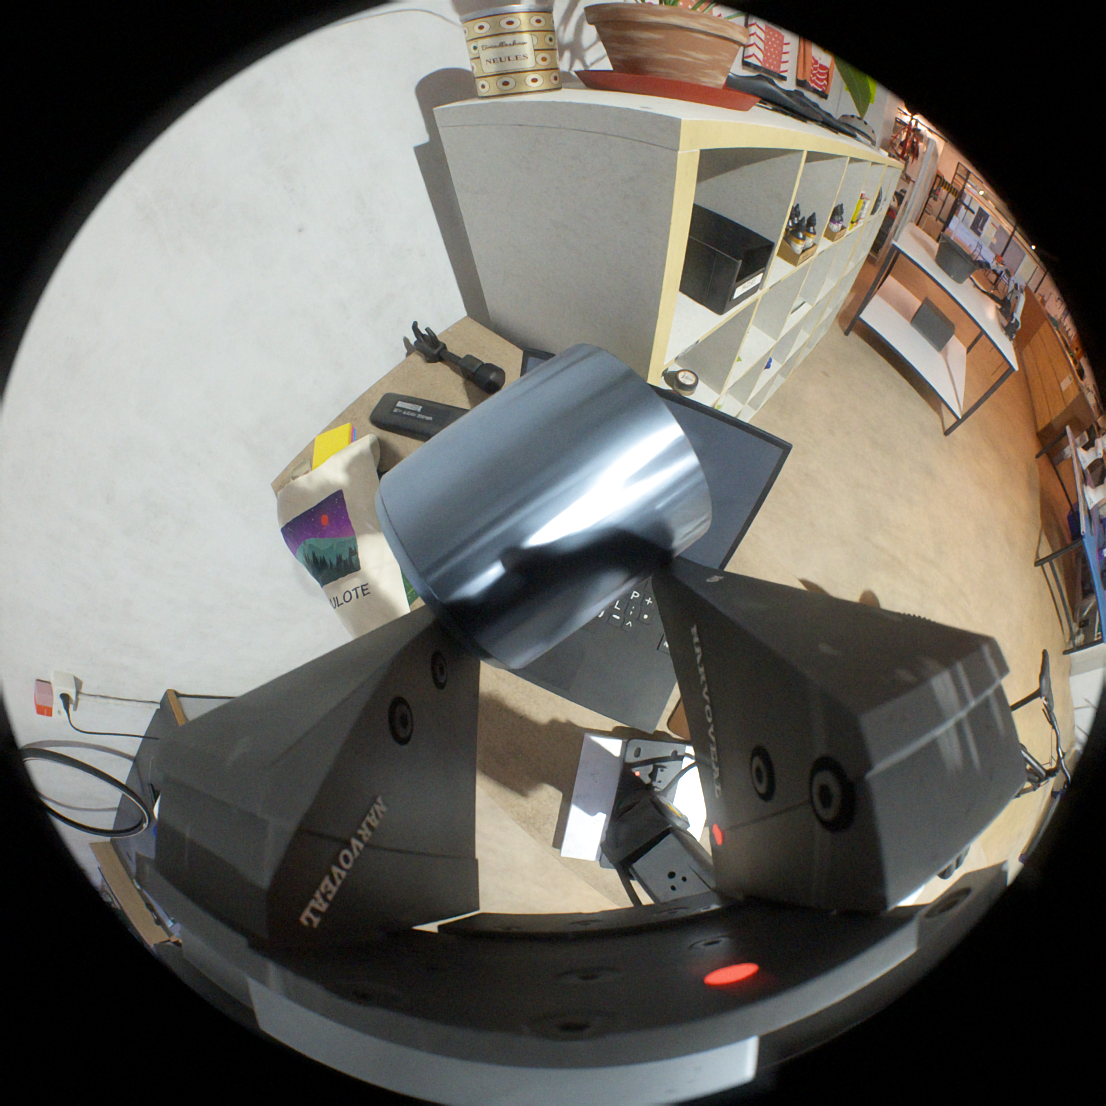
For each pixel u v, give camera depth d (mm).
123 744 561
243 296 378
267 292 408
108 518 363
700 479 84
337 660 59
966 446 1562
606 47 164
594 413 79
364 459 575
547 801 446
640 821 299
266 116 139
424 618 82
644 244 317
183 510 529
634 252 337
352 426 629
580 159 258
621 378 80
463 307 750
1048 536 1232
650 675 469
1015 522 1349
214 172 164
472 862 67
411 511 80
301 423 660
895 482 1545
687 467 82
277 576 887
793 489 1585
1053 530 1226
